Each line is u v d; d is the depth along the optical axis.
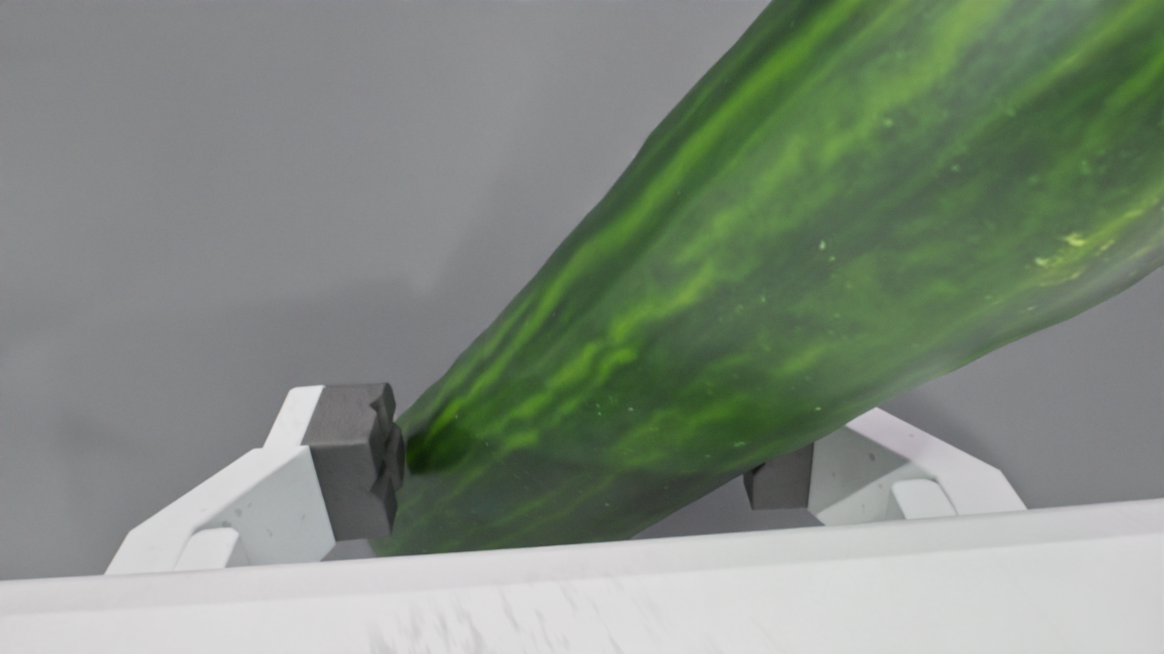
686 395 0.088
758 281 0.074
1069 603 0.073
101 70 0.224
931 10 0.054
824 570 0.078
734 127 0.069
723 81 0.071
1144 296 0.231
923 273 0.065
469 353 0.120
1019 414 0.227
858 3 0.058
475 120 0.227
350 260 0.223
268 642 0.075
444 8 0.229
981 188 0.058
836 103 0.061
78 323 0.219
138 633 0.076
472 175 0.226
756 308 0.076
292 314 0.222
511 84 0.228
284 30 0.227
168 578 0.083
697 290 0.079
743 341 0.079
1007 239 0.059
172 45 0.225
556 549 0.084
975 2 0.052
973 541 0.080
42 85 0.223
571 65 0.229
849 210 0.064
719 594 0.076
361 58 0.227
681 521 0.222
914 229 0.062
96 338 0.219
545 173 0.227
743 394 0.085
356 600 0.078
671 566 0.080
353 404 0.123
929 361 0.073
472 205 0.225
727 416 0.088
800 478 0.121
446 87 0.227
